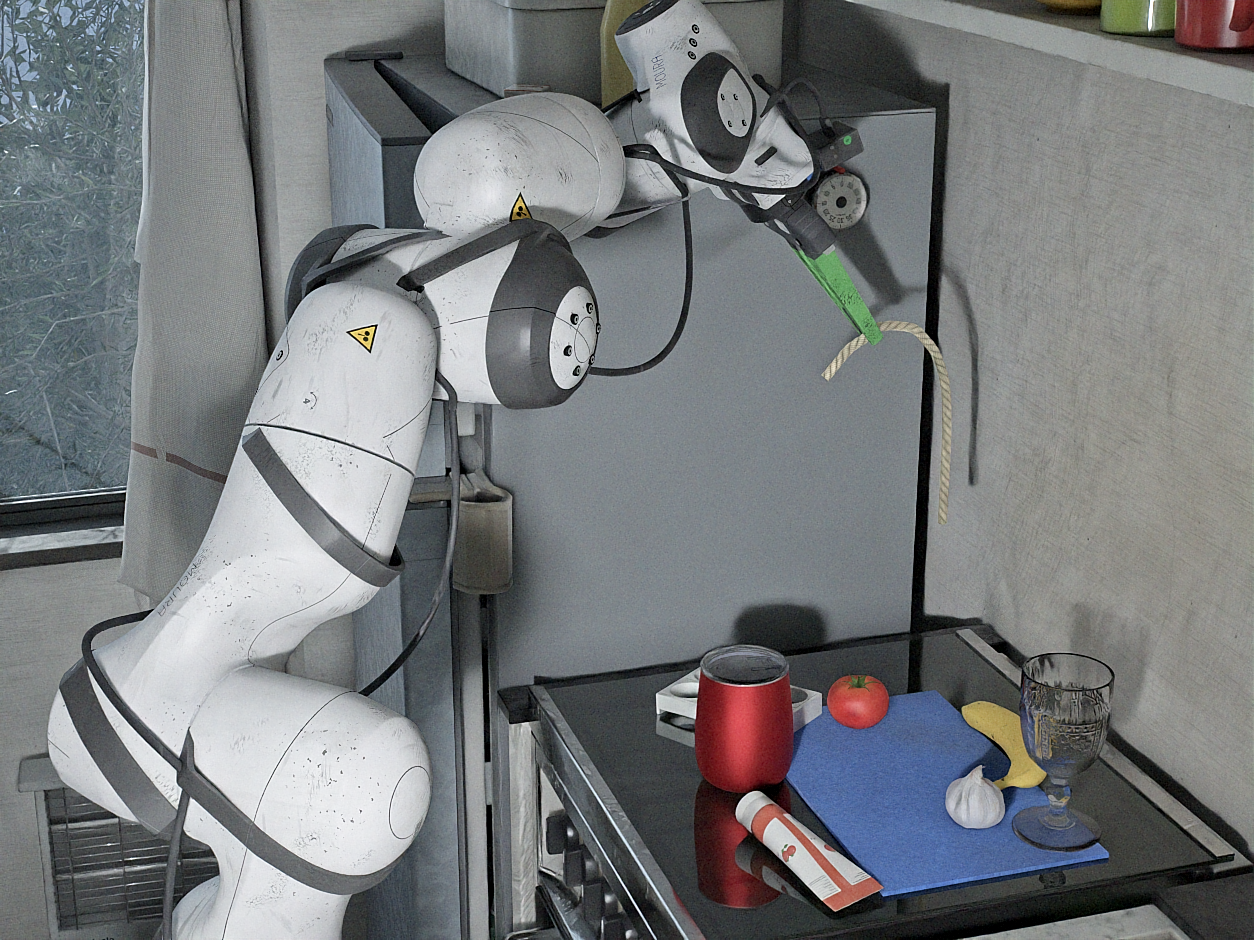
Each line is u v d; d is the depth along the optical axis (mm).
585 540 2066
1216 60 1314
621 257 1980
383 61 2353
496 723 2112
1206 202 1750
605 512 2063
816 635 2188
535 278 1287
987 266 2150
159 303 2600
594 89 2045
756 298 2038
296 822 1141
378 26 2426
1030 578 2130
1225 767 1814
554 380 1298
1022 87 2041
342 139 2190
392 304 1239
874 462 2141
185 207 2537
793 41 2594
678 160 1623
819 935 1634
